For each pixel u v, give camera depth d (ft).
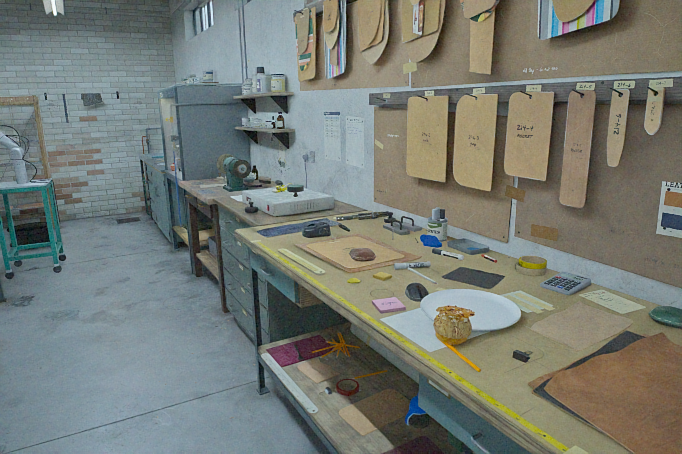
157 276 13.797
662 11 3.990
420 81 6.957
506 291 4.735
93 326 10.602
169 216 16.220
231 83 13.660
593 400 2.889
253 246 6.656
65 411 7.537
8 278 13.702
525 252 5.720
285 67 11.136
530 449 2.653
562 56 4.902
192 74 19.311
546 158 5.056
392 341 3.805
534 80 5.268
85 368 8.837
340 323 8.930
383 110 7.875
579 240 5.032
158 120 22.458
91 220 21.211
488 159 5.784
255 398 7.861
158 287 12.929
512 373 3.278
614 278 4.756
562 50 4.891
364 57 7.848
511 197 5.765
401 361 6.944
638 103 4.309
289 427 7.119
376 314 4.280
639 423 2.657
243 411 7.520
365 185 8.737
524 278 5.077
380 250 6.126
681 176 4.055
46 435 6.955
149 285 13.089
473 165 6.020
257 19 12.276
